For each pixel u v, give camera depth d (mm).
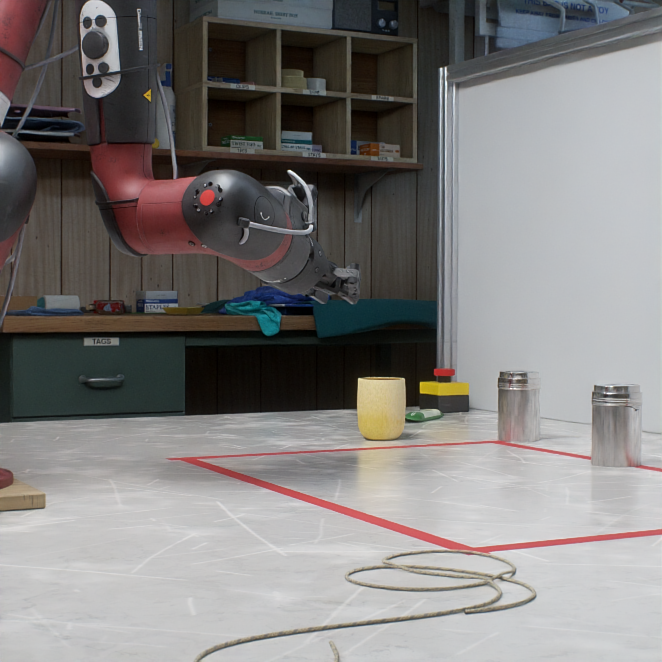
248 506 1370
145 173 1552
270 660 790
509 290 2470
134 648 815
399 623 881
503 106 2481
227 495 1445
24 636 841
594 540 1182
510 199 2464
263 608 922
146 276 4180
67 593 964
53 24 1708
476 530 1234
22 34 1609
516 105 2444
